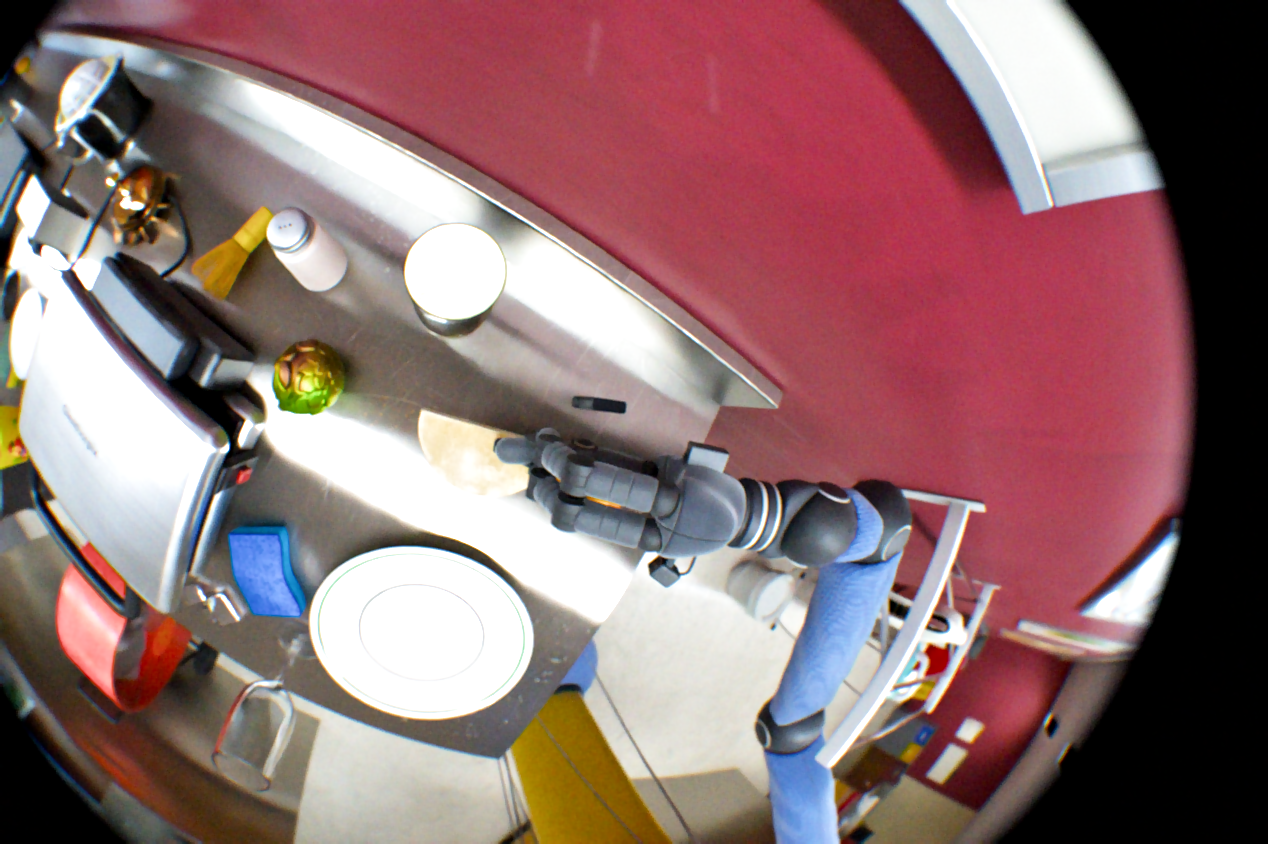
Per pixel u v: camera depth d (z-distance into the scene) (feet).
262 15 0.486
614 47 0.443
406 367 1.200
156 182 0.777
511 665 1.223
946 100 0.213
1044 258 0.235
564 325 1.355
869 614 0.892
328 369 0.955
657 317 1.122
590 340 1.382
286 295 1.076
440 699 1.152
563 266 1.128
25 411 0.376
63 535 0.461
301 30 0.552
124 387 0.578
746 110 0.442
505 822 4.095
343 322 1.139
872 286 0.595
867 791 4.012
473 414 1.263
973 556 1.440
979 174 0.253
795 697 1.105
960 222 0.338
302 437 1.094
